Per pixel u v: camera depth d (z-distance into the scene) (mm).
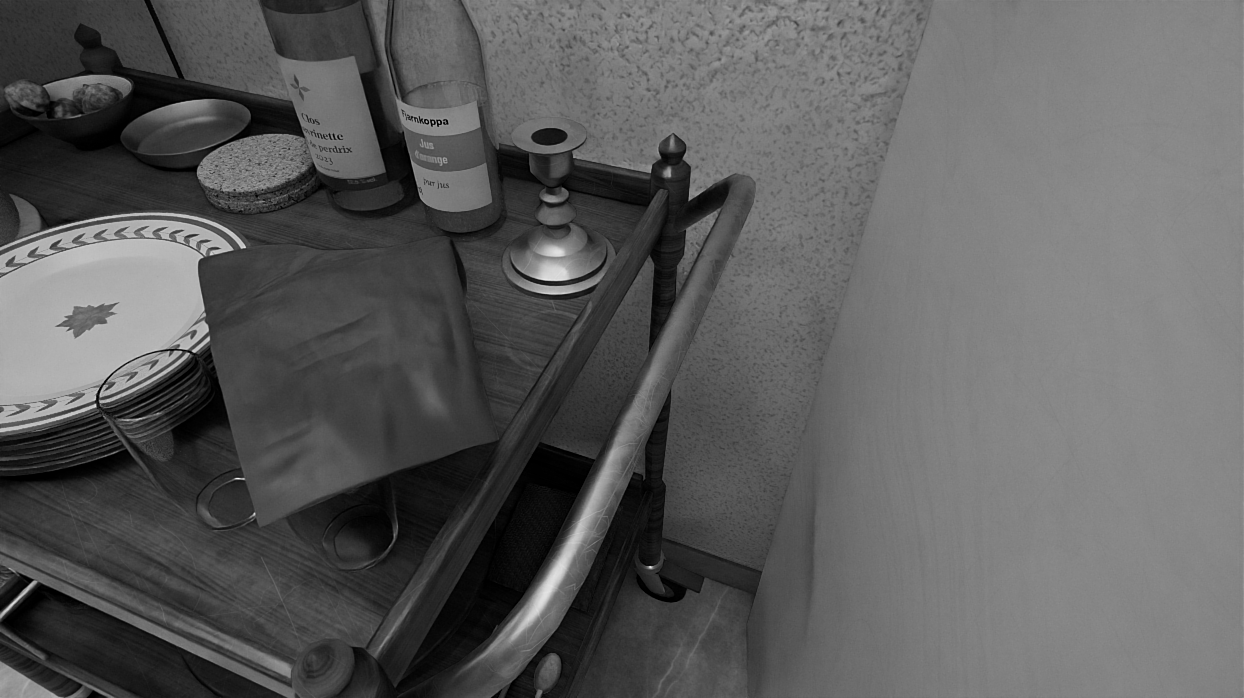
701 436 892
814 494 643
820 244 639
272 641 333
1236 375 169
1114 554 209
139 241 489
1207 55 189
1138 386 204
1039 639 246
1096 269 230
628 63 591
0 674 1014
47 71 887
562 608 273
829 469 591
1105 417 219
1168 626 185
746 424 844
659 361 360
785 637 729
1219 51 185
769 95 564
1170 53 204
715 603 1085
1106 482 215
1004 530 277
